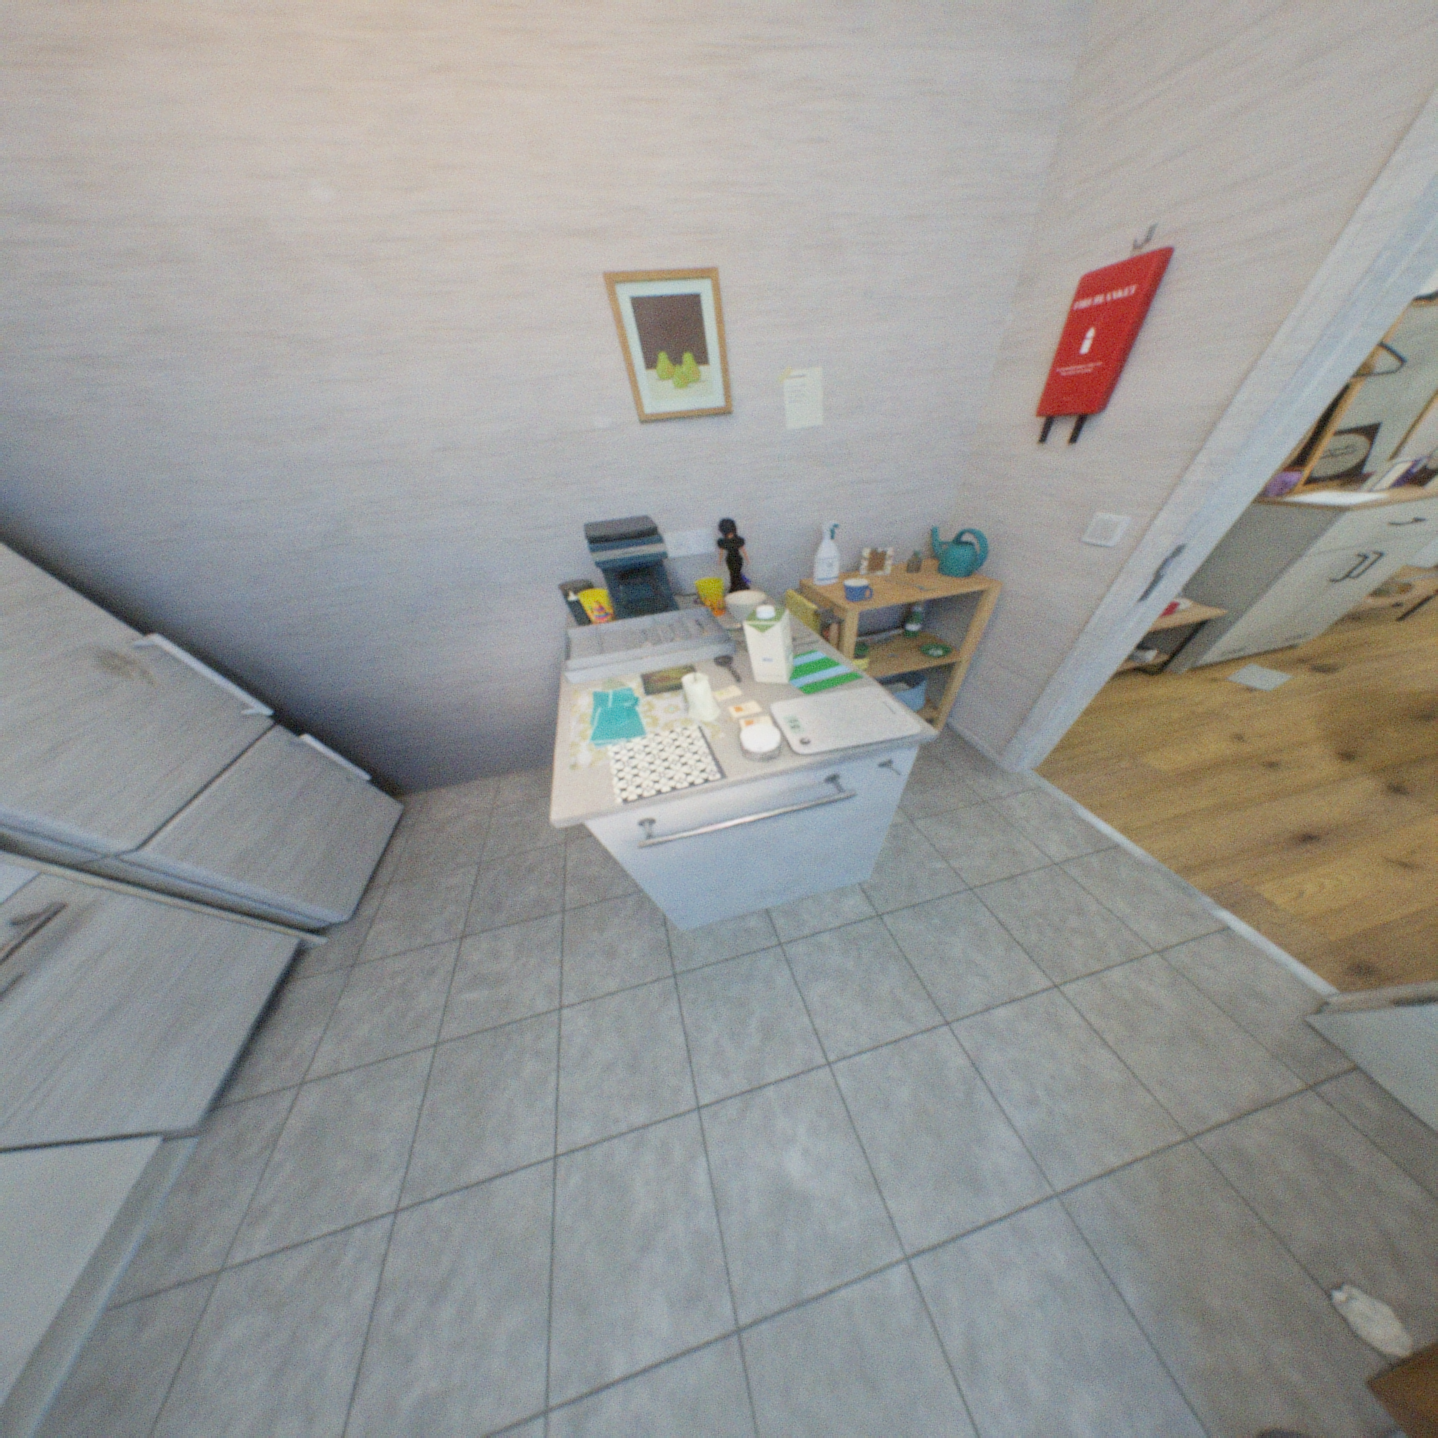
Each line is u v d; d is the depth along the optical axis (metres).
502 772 1.859
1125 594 1.023
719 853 0.879
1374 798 1.382
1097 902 1.179
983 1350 0.636
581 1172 0.828
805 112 0.768
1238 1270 0.675
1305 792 1.425
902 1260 0.710
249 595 1.114
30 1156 0.686
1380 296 0.612
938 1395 0.610
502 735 1.698
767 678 0.868
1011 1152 0.801
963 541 1.345
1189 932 1.094
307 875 1.214
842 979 1.073
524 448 1.029
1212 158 0.693
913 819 1.473
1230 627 1.828
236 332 0.791
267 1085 0.991
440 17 0.624
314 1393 0.655
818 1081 0.911
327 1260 0.764
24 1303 0.640
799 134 0.784
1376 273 0.594
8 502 0.880
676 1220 0.767
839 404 1.128
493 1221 0.785
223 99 0.629
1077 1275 0.683
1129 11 0.723
